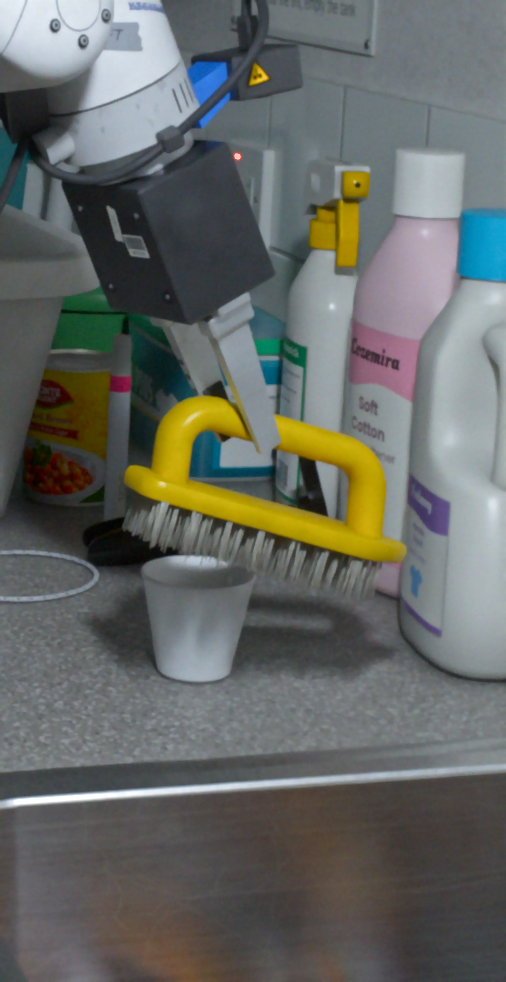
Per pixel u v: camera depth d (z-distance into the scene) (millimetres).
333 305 1647
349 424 1565
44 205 2541
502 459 1353
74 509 1726
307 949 1223
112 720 1294
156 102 1178
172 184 1184
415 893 1235
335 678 1375
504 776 1241
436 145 1692
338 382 1656
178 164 1191
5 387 1621
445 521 1377
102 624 1461
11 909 1175
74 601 1505
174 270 1190
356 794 1219
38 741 1258
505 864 1248
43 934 1182
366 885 1227
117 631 1448
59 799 1178
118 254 1228
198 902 1203
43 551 1603
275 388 1807
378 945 1233
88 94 1173
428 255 1502
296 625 1472
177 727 1286
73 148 1192
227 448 1812
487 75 1634
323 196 1653
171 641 1353
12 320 1603
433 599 1393
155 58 1176
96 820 1182
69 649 1411
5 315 1599
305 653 1419
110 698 1329
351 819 1220
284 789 1208
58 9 1070
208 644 1348
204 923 1205
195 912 1203
